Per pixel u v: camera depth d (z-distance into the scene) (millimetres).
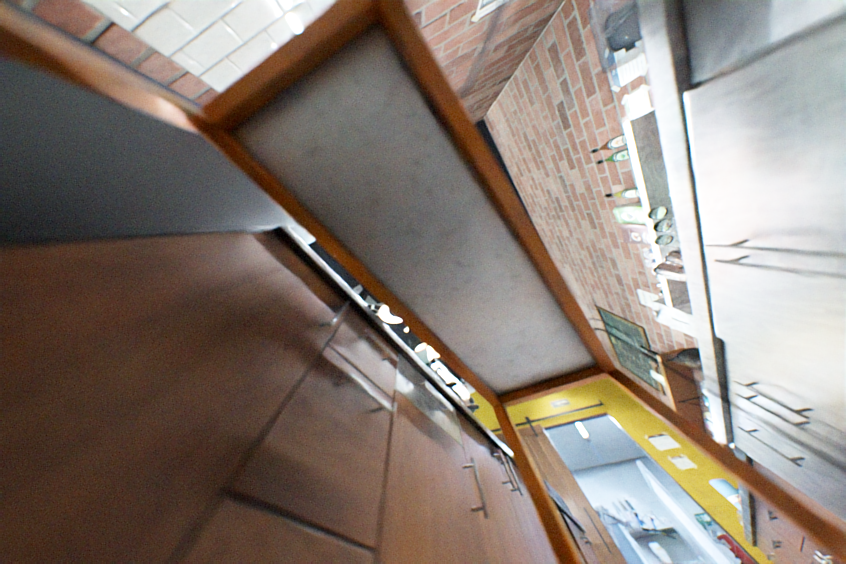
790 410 584
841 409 514
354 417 395
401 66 319
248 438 246
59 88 337
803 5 276
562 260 2502
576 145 1385
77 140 314
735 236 453
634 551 3443
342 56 314
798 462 711
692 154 452
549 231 2349
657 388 2419
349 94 333
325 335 465
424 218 417
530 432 2797
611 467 4409
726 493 1561
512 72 1424
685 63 389
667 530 3391
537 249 414
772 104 318
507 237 435
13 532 127
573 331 543
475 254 451
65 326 187
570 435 4019
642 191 1017
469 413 890
